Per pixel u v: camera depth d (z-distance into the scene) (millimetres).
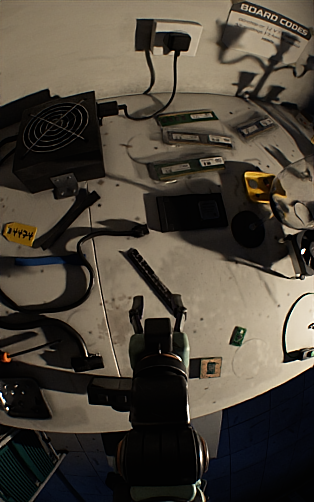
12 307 321
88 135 290
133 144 387
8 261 333
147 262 353
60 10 136
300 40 195
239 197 386
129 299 341
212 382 328
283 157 417
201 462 77
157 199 366
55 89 334
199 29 216
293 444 957
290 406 1023
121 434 452
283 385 1048
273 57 280
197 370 330
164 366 156
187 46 246
